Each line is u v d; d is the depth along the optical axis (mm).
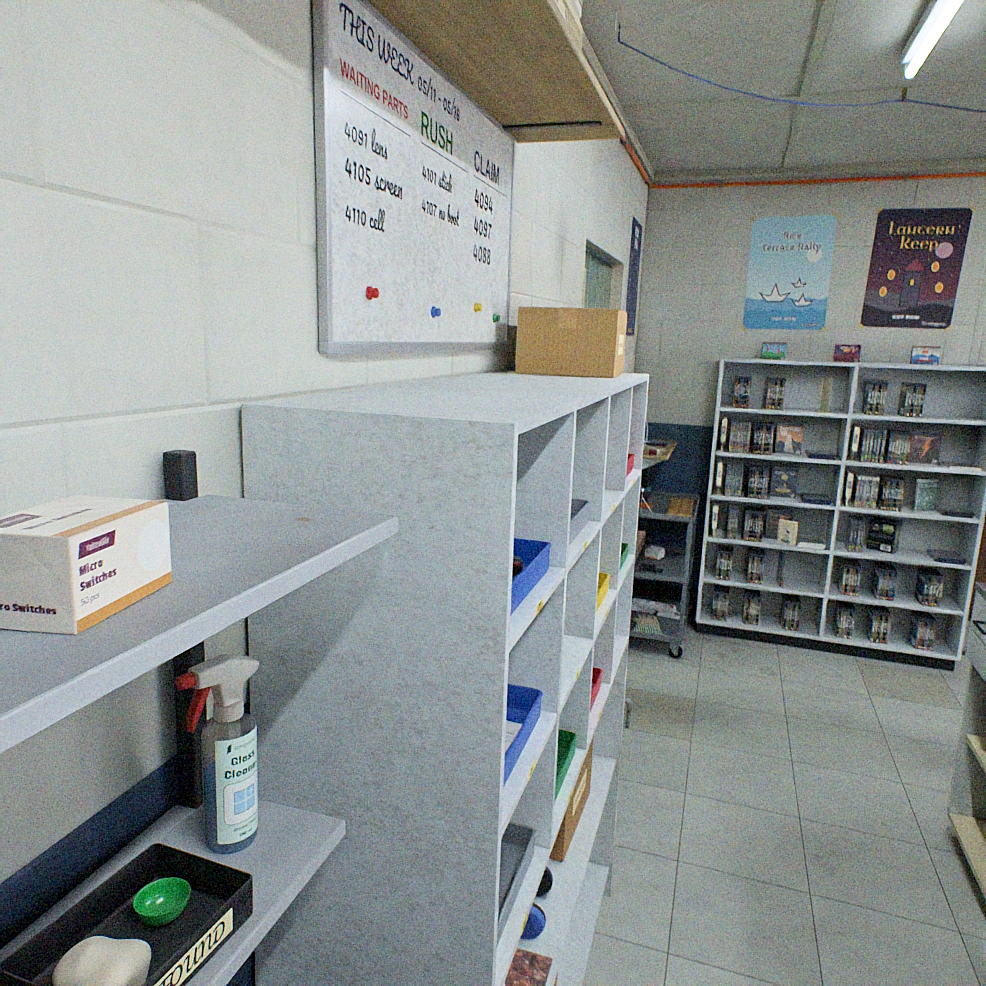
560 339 1814
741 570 4552
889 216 4005
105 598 479
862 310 4120
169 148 792
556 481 1162
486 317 1771
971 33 2335
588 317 1788
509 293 1910
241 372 936
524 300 2116
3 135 622
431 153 1386
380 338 1258
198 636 491
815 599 4453
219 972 663
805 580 4436
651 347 4490
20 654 430
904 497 4212
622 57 2566
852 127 3330
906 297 4048
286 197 994
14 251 639
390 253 1264
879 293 4081
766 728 3425
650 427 4577
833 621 4367
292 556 624
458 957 979
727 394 4393
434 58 1329
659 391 4521
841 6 2157
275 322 994
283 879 771
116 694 792
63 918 671
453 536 873
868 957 2195
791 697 3732
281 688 989
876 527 4178
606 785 2145
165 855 758
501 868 1229
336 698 965
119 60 724
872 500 4060
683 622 4042
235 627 975
